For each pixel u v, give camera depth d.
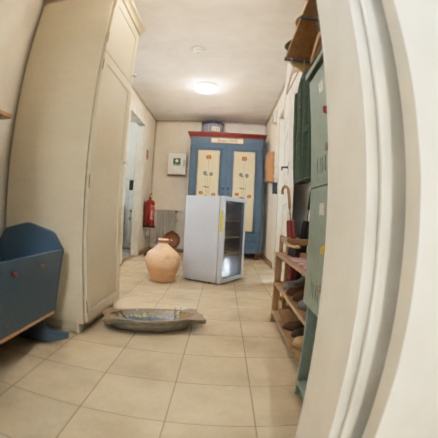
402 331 0.281
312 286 1.041
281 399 1.097
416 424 0.263
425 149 0.270
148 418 0.938
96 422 0.863
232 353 1.566
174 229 5.752
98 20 1.632
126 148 4.084
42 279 1.313
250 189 5.170
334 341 0.426
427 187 0.270
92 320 1.849
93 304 1.766
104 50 1.652
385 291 0.350
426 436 0.259
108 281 2.036
